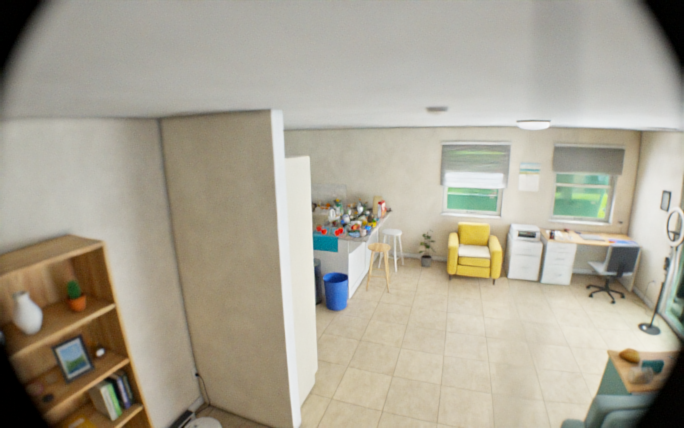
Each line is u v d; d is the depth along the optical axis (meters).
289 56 0.651
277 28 0.475
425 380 2.919
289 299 2.174
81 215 1.654
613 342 3.213
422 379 2.934
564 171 4.813
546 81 0.906
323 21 0.451
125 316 1.941
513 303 4.244
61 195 1.540
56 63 0.540
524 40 0.520
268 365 2.266
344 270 4.422
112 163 1.818
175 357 2.352
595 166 4.629
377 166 5.832
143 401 1.680
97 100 1.092
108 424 1.513
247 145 1.925
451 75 0.871
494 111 2.114
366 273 5.333
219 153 2.006
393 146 5.659
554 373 2.867
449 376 2.955
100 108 1.341
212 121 1.973
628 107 1.443
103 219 1.784
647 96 1.017
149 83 0.860
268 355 2.243
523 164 5.017
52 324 1.308
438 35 0.516
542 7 0.372
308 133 6.142
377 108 1.903
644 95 1.004
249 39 0.524
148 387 2.102
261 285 2.122
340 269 4.440
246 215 2.039
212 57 0.630
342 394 2.777
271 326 2.171
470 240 5.233
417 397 2.714
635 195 4.488
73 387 1.345
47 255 1.264
